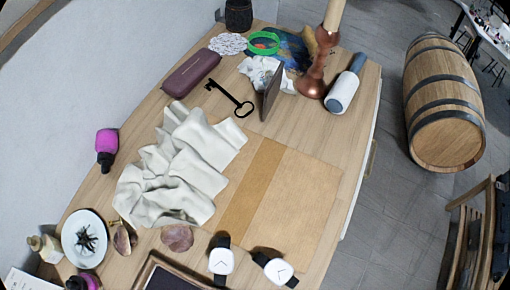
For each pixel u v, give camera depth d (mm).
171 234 369
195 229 417
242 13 626
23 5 173
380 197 1402
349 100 527
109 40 388
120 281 355
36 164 319
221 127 481
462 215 1159
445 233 1265
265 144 501
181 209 389
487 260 696
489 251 718
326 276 1172
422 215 1337
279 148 498
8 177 256
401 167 1508
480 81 2166
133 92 527
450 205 1301
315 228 422
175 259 388
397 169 1500
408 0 2975
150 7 444
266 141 504
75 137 403
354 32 2238
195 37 664
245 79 590
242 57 629
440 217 1325
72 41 307
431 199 1392
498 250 628
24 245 305
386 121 1692
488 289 612
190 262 387
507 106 2028
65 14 265
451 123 1102
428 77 1243
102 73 411
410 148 1370
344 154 502
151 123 520
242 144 484
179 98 530
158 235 406
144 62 517
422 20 2687
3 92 210
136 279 362
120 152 482
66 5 257
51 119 329
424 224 1306
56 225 401
